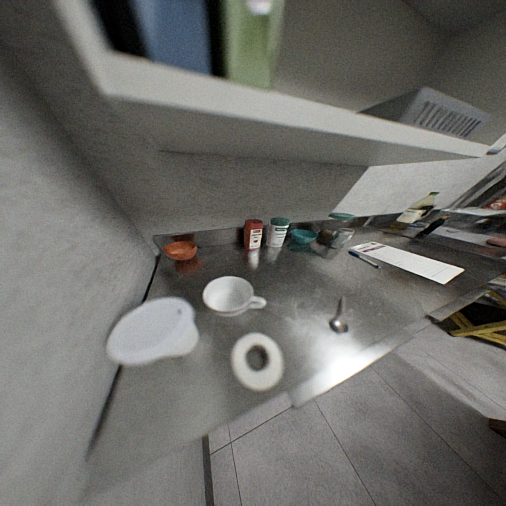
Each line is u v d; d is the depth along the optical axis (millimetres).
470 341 911
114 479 131
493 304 1197
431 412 625
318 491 461
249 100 150
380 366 779
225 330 263
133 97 125
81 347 194
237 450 529
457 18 314
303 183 549
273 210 600
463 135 321
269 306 315
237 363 182
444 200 1074
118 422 161
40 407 141
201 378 198
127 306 313
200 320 281
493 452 533
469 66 346
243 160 421
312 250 578
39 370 147
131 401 177
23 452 123
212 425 160
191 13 106
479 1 285
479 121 306
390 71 366
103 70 111
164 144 280
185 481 345
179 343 165
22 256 159
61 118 266
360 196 718
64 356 172
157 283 380
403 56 352
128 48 231
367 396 669
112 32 158
